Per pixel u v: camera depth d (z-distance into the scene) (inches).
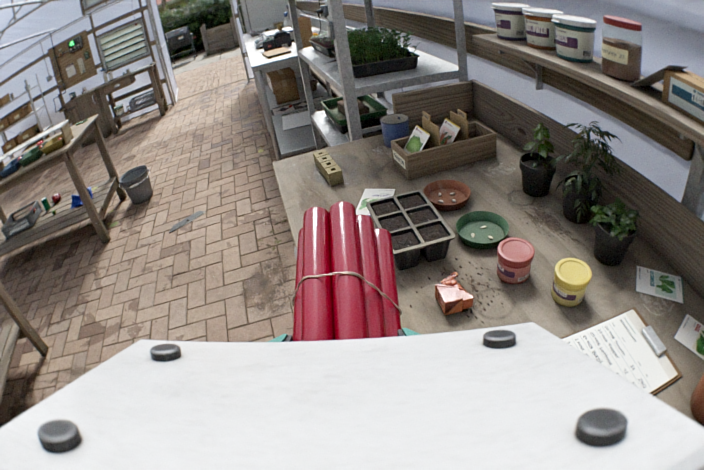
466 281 28.02
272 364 2.51
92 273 93.17
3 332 62.67
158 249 97.35
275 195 109.70
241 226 99.90
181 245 97.16
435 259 30.07
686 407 15.87
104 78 186.34
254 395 2.02
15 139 174.39
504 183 37.43
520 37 33.99
